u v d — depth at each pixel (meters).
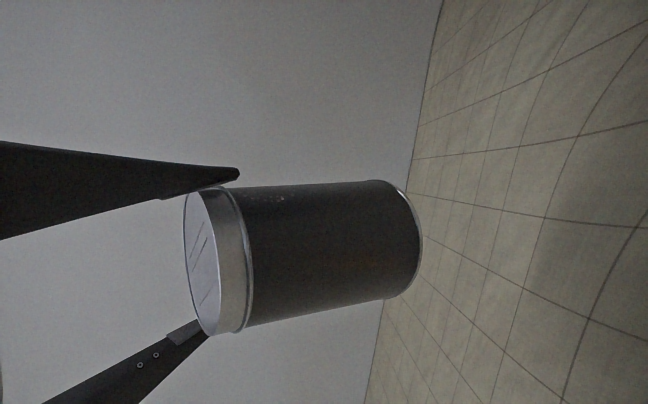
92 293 0.667
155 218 0.618
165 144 0.587
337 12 0.512
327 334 0.624
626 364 0.178
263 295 0.135
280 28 0.526
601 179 0.199
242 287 0.129
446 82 0.432
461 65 0.393
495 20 0.339
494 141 0.302
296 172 0.569
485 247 0.296
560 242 0.214
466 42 0.390
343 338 0.622
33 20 0.571
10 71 0.594
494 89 0.314
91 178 0.103
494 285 0.275
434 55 0.490
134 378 0.144
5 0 0.571
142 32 0.553
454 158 0.382
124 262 0.644
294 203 0.145
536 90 0.260
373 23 0.509
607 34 0.226
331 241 0.144
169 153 0.590
